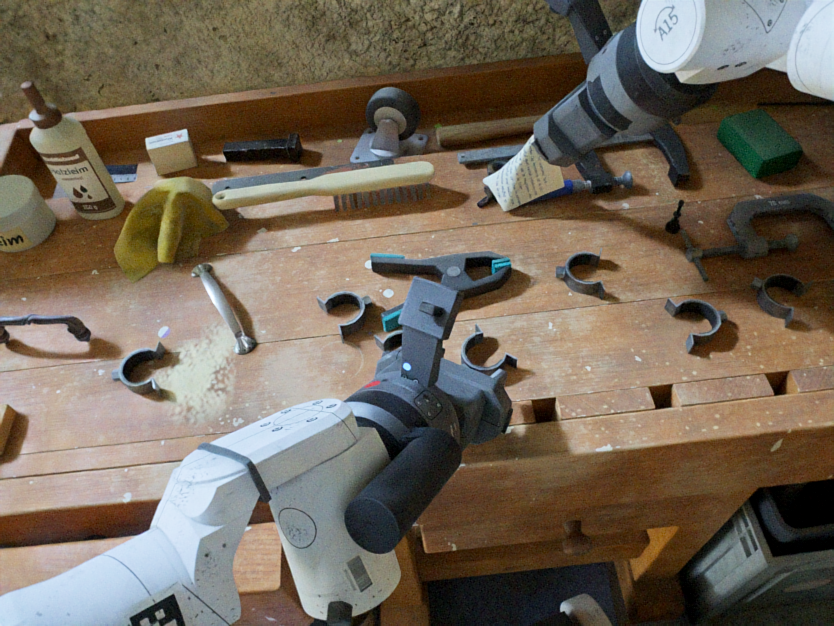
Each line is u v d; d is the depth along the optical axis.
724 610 1.234
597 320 0.687
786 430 0.599
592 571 1.346
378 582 0.390
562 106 0.610
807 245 0.724
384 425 0.434
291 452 0.360
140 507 0.620
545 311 0.701
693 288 0.701
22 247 0.813
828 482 1.021
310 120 1.001
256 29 0.911
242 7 0.882
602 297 0.698
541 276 0.728
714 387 0.630
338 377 0.671
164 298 0.753
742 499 0.912
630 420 0.617
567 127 0.617
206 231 0.807
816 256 0.714
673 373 0.643
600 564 1.353
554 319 0.692
